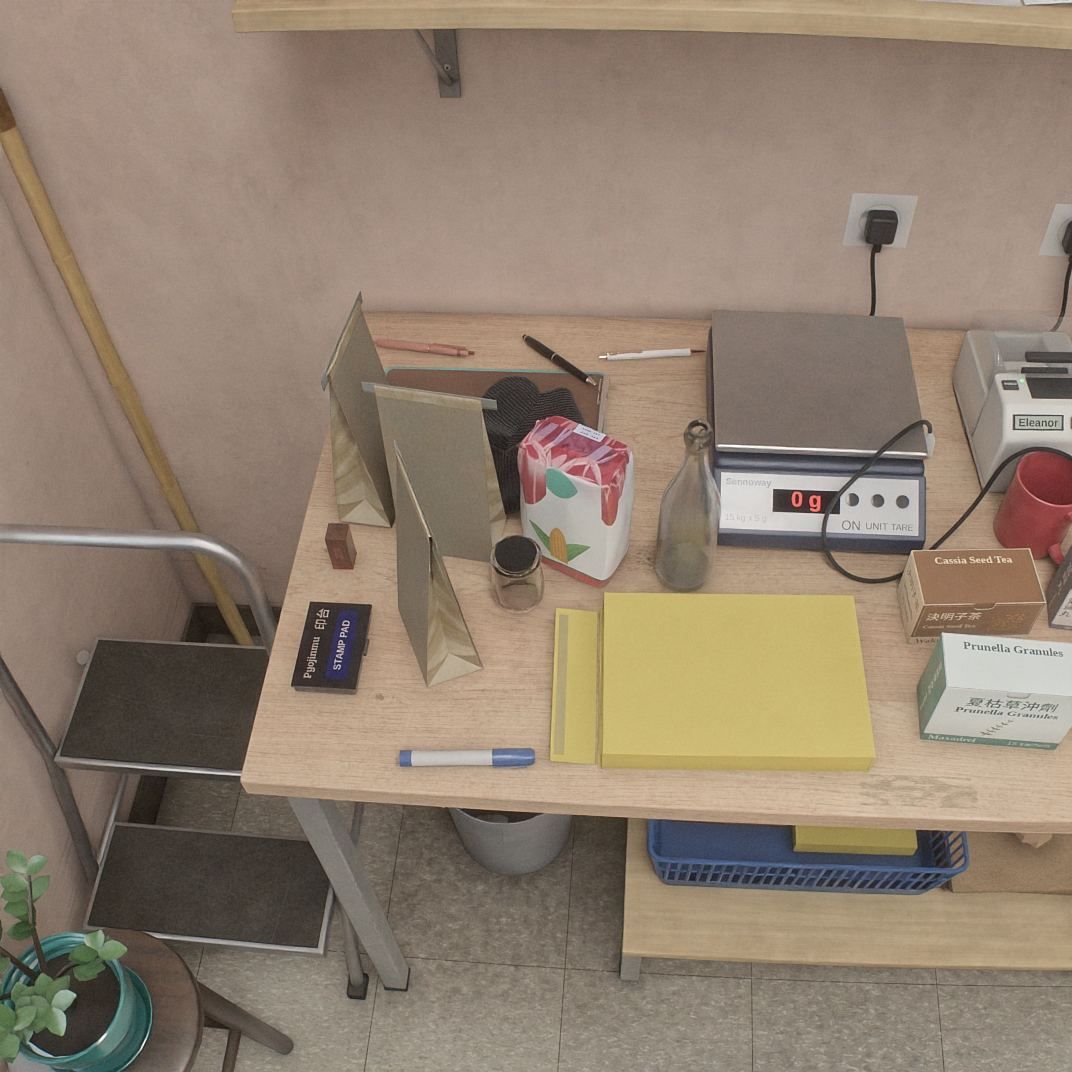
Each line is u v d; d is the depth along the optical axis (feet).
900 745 3.710
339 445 4.044
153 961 4.496
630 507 3.925
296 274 4.975
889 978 5.906
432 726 3.829
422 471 3.929
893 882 5.386
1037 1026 5.696
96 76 4.236
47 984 3.682
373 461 4.119
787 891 5.679
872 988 5.880
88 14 4.024
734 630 3.886
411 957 6.097
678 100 4.151
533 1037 5.814
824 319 4.503
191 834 5.741
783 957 5.475
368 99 4.251
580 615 4.061
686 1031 5.798
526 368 4.841
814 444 4.104
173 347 5.392
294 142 4.429
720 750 3.615
